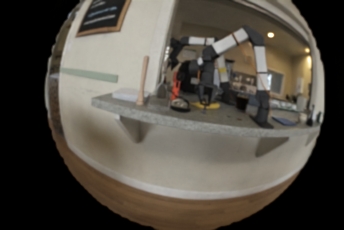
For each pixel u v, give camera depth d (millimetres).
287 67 4623
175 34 6738
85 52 823
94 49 818
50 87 874
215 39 930
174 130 860
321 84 749
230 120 549
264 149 759
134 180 927
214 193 912
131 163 913
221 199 912
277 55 4596
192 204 844
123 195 754
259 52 535
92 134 903
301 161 882
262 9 864
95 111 874
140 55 814
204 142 863
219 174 894
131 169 922
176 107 565
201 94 588
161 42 782
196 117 525
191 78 1105
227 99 981
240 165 880
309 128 467
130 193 825
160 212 669
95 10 762
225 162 878
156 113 488
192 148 871
